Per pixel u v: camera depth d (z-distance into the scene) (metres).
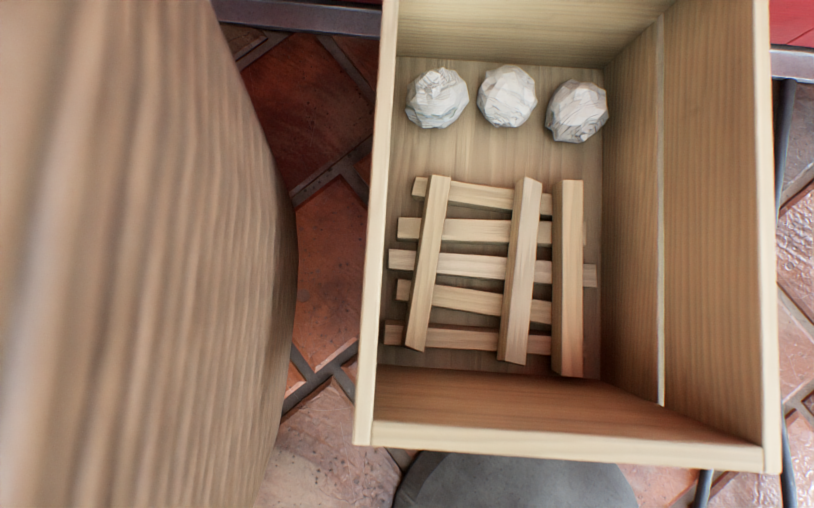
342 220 0.386
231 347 0.145
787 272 0.382
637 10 0.296
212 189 0.113
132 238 0.071
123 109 0.066
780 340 0.377
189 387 0.105
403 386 0.276
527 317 0.320
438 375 0.319
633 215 0.316
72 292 0.052
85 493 0.063
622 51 0.346
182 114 0.091
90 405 0.062
